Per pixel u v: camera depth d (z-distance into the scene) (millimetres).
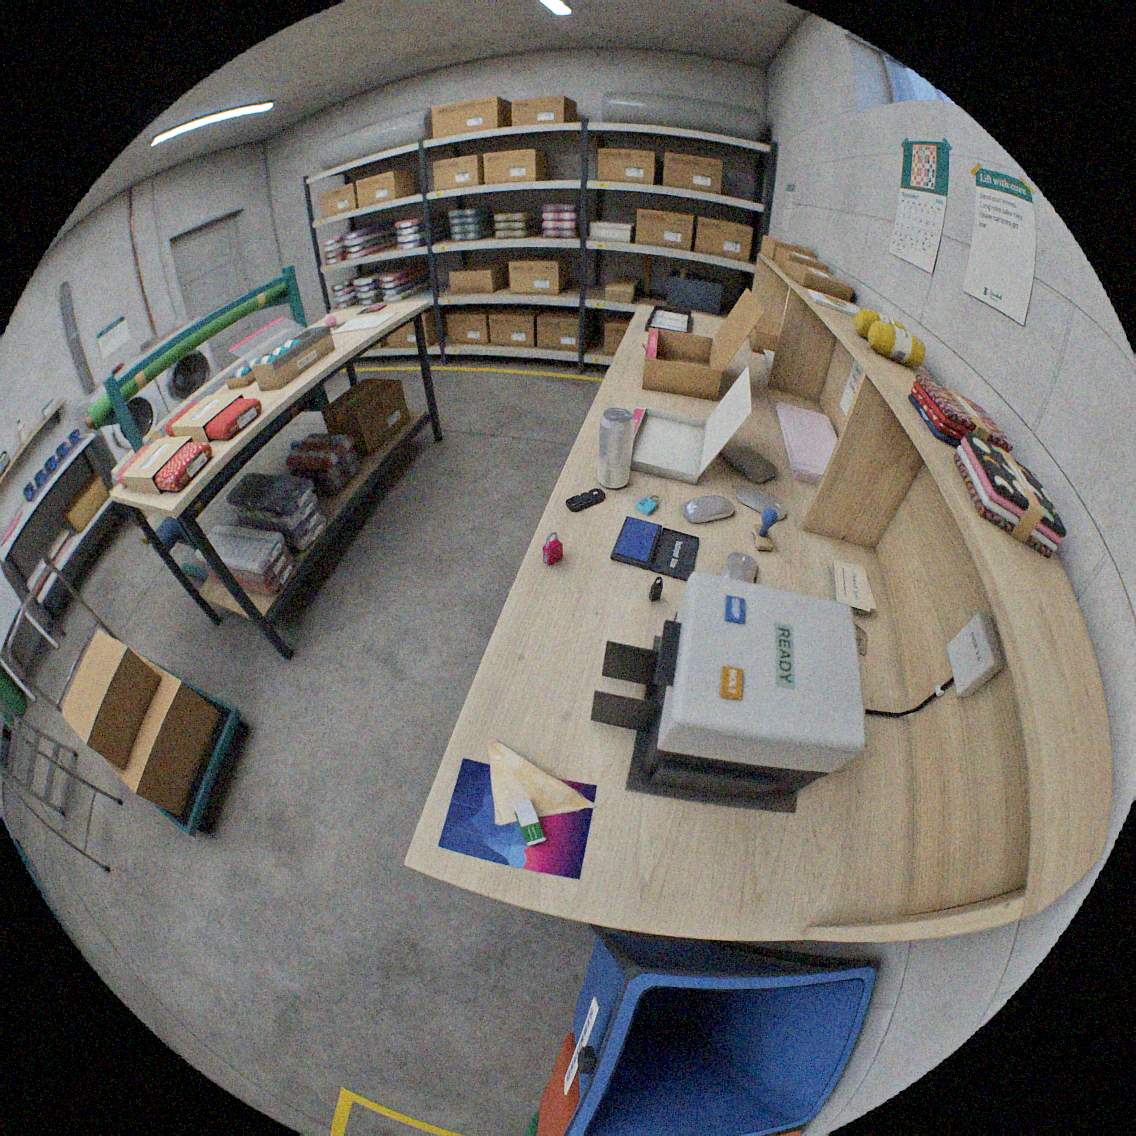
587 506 844
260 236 2788
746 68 1249
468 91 1825
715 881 428
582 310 2811
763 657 420
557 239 2457
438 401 2967
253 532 1534
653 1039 649
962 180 253
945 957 218
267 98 1003
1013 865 195
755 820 475
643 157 1889
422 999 838
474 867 447
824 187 971
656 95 1516
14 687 1015
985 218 251
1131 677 104
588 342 3210
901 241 573
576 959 963
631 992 362
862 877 397
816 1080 208
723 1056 484
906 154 389
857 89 405
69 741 1117
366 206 2384
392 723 1469
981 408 390
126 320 1760
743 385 847
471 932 1013
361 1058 628
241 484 1657
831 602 464
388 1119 425
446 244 2578
